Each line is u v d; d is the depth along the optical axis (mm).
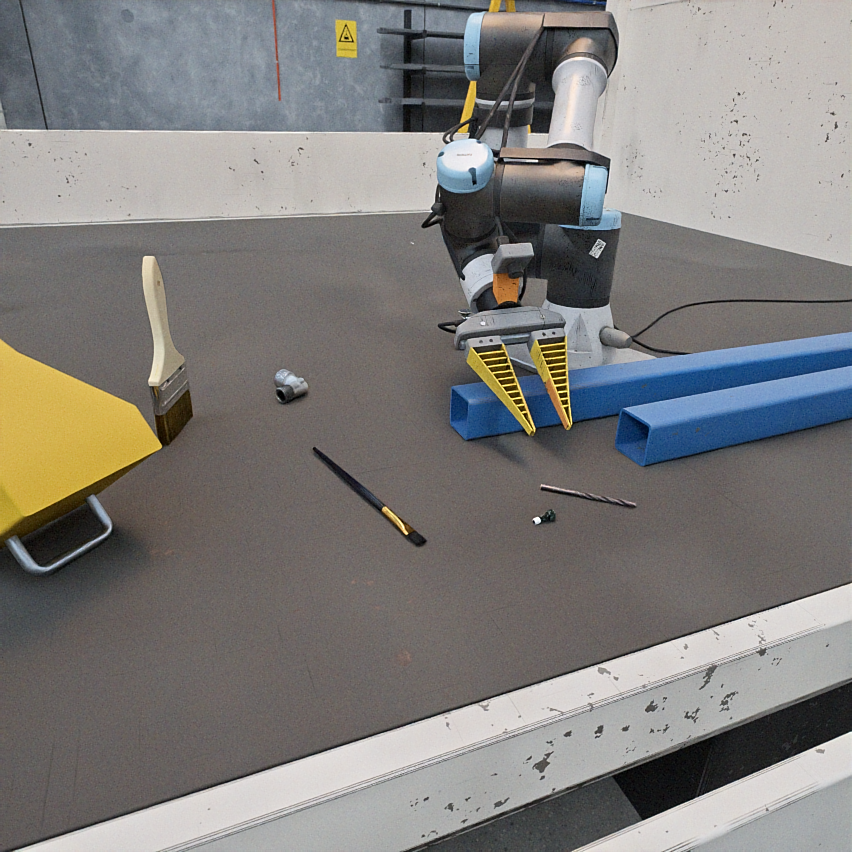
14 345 987
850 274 1547
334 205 2174
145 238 1751
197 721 400
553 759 424
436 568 536
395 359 969
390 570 532
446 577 526
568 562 547
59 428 480
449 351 1006
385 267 1506
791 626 485
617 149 2376
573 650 458
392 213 2241
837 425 798
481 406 724
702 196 2041
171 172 1959
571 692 426
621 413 712
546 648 460
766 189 1826
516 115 817
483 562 544
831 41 1599
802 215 1736
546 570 537
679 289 1383
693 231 2044
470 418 725
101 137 1858
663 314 1196
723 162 1949
